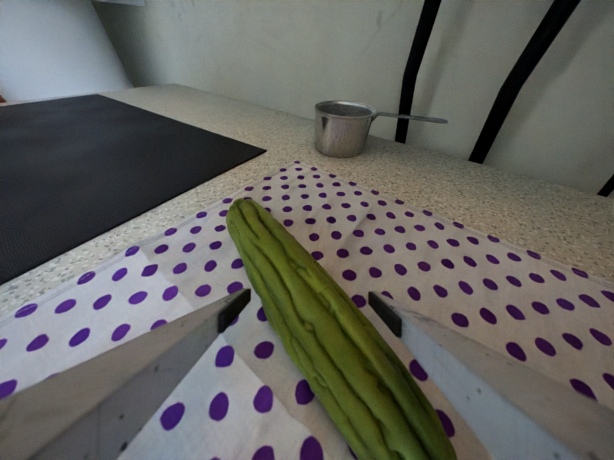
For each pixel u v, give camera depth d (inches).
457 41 10.39
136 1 21.83
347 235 6.21
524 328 4.35
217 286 4.81
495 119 9.74
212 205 7.06
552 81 9.33
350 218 6.81
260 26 16.25
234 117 14.60
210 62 21.91
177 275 4.94
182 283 4.79
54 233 5.79
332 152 10.10
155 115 14.02
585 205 7.94
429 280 5.14
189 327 2.13
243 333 4.06
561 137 10.10
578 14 8.06
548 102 9.74
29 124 11.93
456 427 3.19
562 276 5.38
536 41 7.69
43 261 5.12
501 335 4.23
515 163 11.68
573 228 6.90
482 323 4.40
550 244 6.30
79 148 9.84
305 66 15.88
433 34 10.76
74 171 8.28
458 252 5.87
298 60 15.95
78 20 20.42
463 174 9.47
